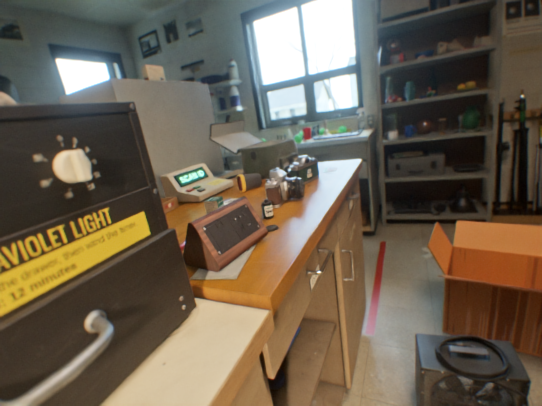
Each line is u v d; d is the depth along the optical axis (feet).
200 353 1.103
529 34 6.868
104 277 0.919
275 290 1.338
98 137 0.961
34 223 0.787
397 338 4.565
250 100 10.641
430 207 8.412
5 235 0.726
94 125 0.949
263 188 3.374
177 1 10.347
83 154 0.843
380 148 8.127
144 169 1.132
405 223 8.750
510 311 3.823
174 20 10.845
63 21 9.715
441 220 8.522
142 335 1.047
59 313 0.793
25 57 8.694
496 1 6.181
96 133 0.955
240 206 1.836
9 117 0.731
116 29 11.592
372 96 8.881
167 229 1.210
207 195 3.288
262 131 10.777
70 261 0.865
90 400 0.864
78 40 10.193
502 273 4.635
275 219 2.264
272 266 1.546
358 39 8.555
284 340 1.609
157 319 1.113
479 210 7.976
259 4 9.372
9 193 0.735
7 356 0.680
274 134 10.690
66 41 9.815
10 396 0.678
